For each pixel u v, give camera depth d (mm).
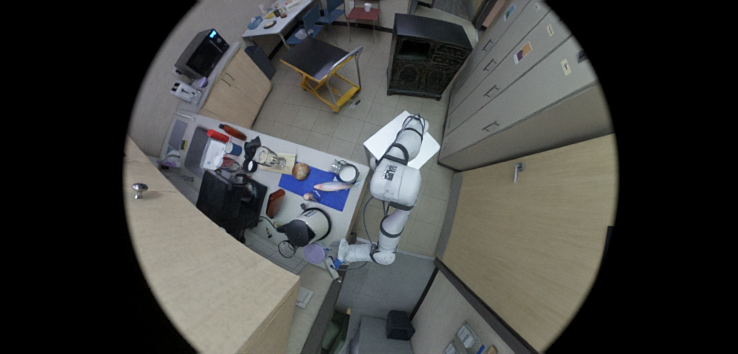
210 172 483
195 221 200
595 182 262
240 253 206
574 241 303
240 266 177
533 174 610
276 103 1825
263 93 1672
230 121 1336
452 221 1458
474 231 1058
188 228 170
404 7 1419
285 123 1790
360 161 1735
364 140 1759
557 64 287
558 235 384
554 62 299
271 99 1834
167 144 834
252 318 106
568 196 377
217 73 905
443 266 1372
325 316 402
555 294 293
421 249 1634
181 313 59
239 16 997
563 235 360
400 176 318
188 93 798
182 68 682
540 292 361
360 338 1135
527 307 383
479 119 925
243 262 189
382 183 325
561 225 383
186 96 793
